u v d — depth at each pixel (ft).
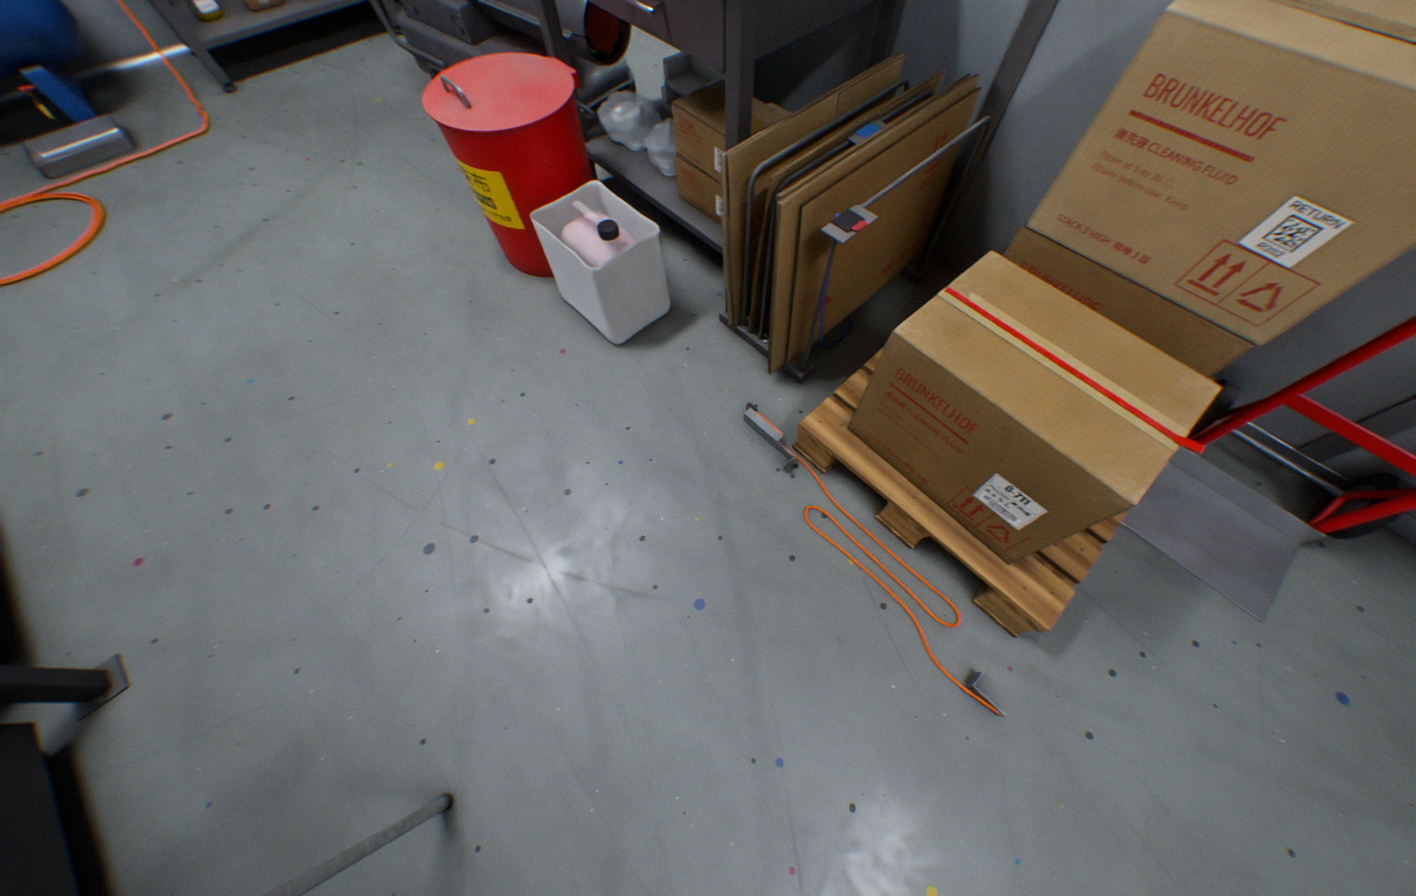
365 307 4.479
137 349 4.226
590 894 2.524
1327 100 1.841
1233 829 2.672
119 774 2.757
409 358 4.199
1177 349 2.721
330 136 5.790
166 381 4.065
